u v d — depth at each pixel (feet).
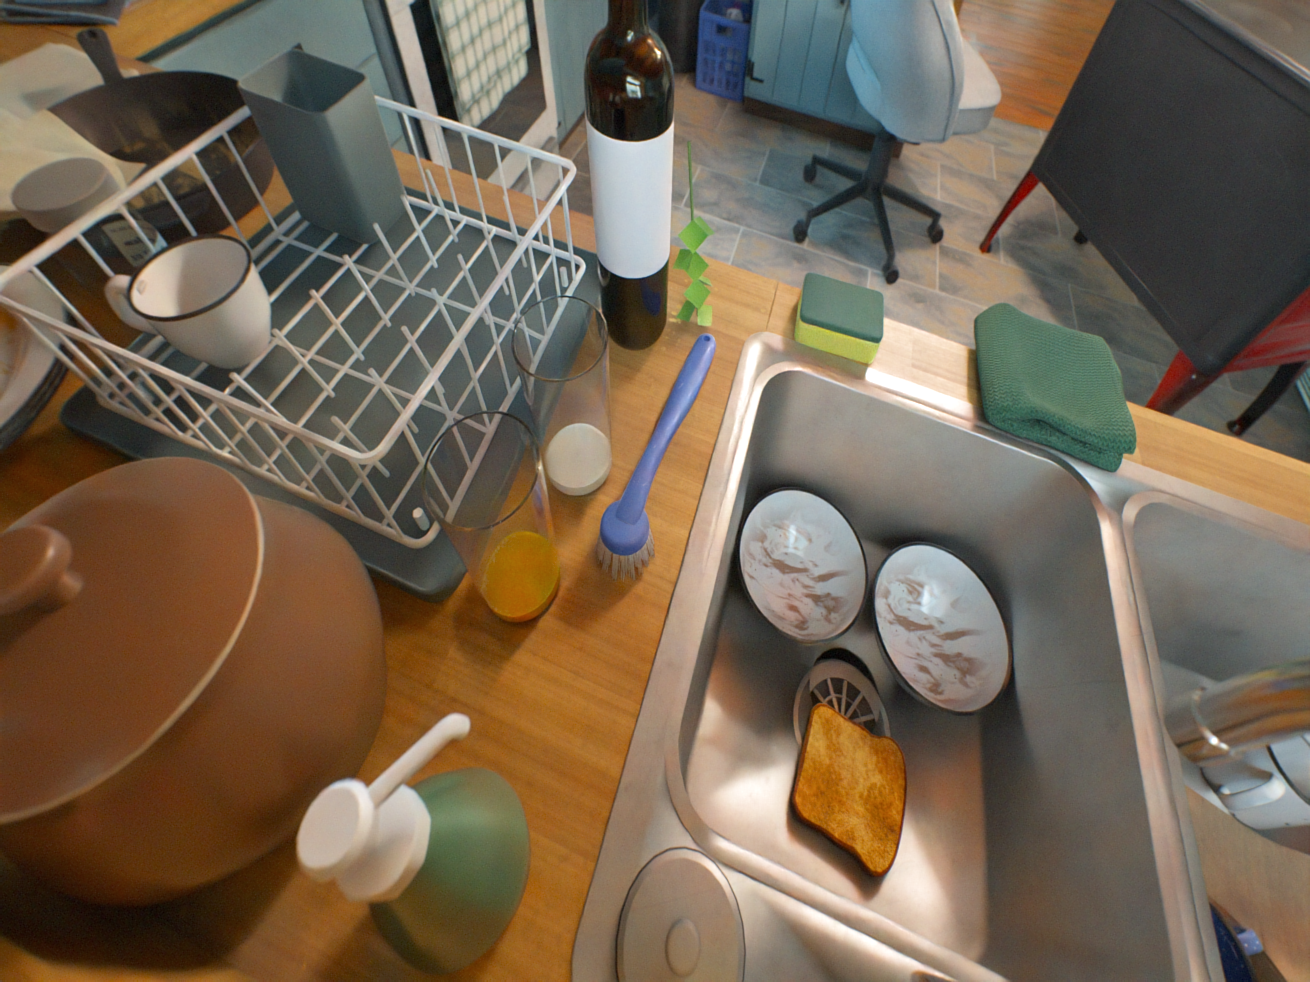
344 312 1.617
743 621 1.974
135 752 0.651
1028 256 7.536
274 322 1.676
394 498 1.403
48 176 1.407
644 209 1.380
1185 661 1.984
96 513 0.755
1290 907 1.642
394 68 4.307
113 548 0.728
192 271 1.458
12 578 0.620
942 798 1.731
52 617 0.674
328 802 0.567
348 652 0.917
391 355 1.647
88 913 0.854
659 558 1.390
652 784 1.118
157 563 0.726
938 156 8.746
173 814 0.721
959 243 7.558
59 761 0.626
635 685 1.226
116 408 1.384
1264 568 1.623
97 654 0.664
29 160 1.694
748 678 1.872
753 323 1.868
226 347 1.390
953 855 1.653
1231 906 1.640
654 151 1.290
